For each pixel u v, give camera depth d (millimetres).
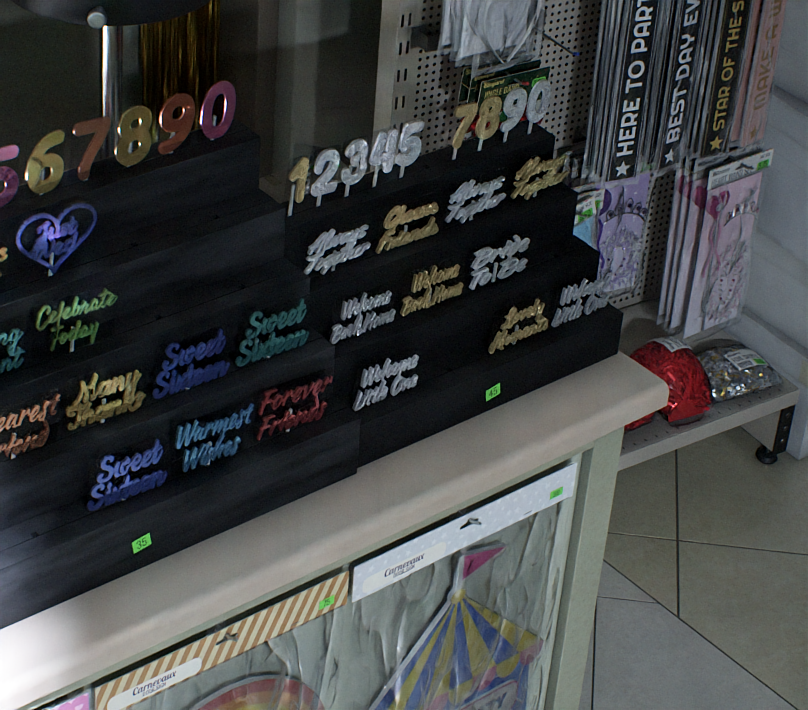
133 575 2162
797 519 3788
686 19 3363
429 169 2439
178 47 3648
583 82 3671
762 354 3936
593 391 2502
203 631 2225
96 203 2159
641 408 2507
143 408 2162
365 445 2330
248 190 2295
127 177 2174
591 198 3460
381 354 2355
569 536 2614
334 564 2289
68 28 3541
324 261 2318
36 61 3530
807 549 3716
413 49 3366
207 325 2210
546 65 3556
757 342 3938
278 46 3676
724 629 3520
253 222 2253
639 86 3381
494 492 2424
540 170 2489
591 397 2491
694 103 3537
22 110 3562
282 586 2247
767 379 3784
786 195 3752
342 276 2334
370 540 2276
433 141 3497
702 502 3811
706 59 3491
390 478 2331
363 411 2328
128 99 3707
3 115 3540
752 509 3803
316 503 2285
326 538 2237
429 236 2420
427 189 2424
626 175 3474
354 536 2255
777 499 3834
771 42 3514
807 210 3714
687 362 3687
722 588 3610
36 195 2130
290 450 2237
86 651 2064
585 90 3642
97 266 2148
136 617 2108
